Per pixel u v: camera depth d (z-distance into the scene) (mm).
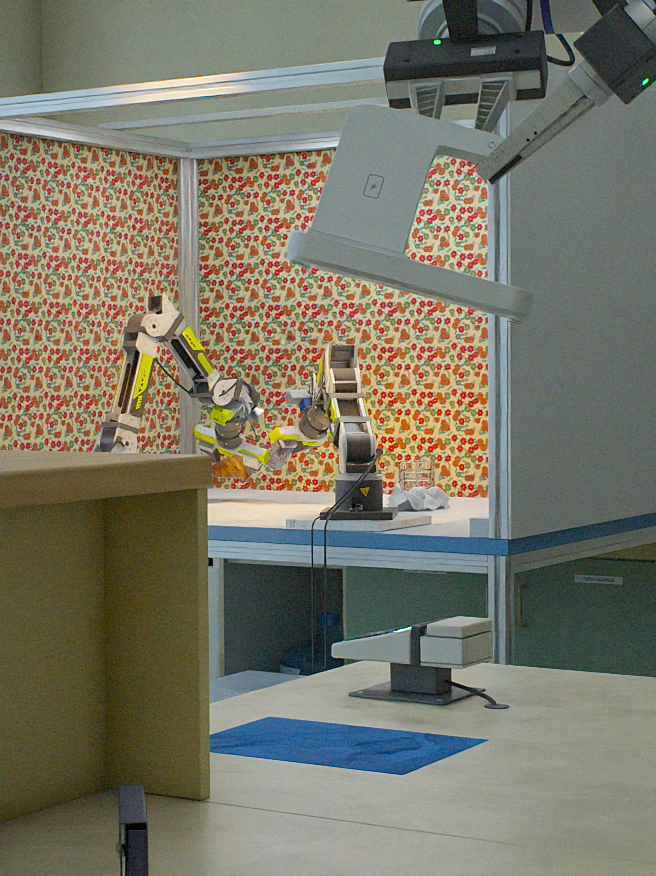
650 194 3900
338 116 5308
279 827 1731
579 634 4421
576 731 2173
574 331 3584
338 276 4596
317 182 4618
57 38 5816
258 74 3615
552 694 2417
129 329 4031
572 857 1619
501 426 3366
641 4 1415
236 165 4744
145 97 3760
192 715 1839
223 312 4781
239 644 5031
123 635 1879
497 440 3380
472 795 1854
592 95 1425
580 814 1773
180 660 1844
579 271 3600
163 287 4751
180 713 1847
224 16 5495
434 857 1622
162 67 5615
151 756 1867
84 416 4490
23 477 1595
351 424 3796
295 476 4683
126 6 5676
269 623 5159
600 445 3698
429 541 3452
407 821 1751
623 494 3800
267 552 3665
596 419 3679
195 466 1815
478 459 4410
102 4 5722
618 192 3756
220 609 4971
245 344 4748
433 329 4461
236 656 5020
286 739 2136
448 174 4426
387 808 1802
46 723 1814
